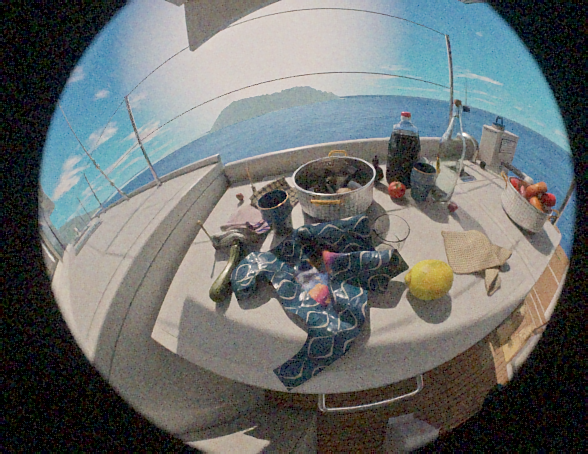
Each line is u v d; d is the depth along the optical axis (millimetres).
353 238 267
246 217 447
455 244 253
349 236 269
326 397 452
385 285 239
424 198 398
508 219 228
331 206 366
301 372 148
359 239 265
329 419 306
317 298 252
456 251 241
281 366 157
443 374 322
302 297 261
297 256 324
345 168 533
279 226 375
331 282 235
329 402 418
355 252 242
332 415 330
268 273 279
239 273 279
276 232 395
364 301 204
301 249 326
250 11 302
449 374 296
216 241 377
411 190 422
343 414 325
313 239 316
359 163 479
